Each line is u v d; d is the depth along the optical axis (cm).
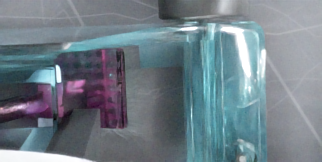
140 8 15.6
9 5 15.4
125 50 14.9
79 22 15.5
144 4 15.6
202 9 13.8
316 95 16.2
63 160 6.2
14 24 15.4
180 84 15.9
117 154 16.0
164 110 16.0
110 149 16.0
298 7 15.9
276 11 15.9
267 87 16.1
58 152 10.4
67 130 11.7
